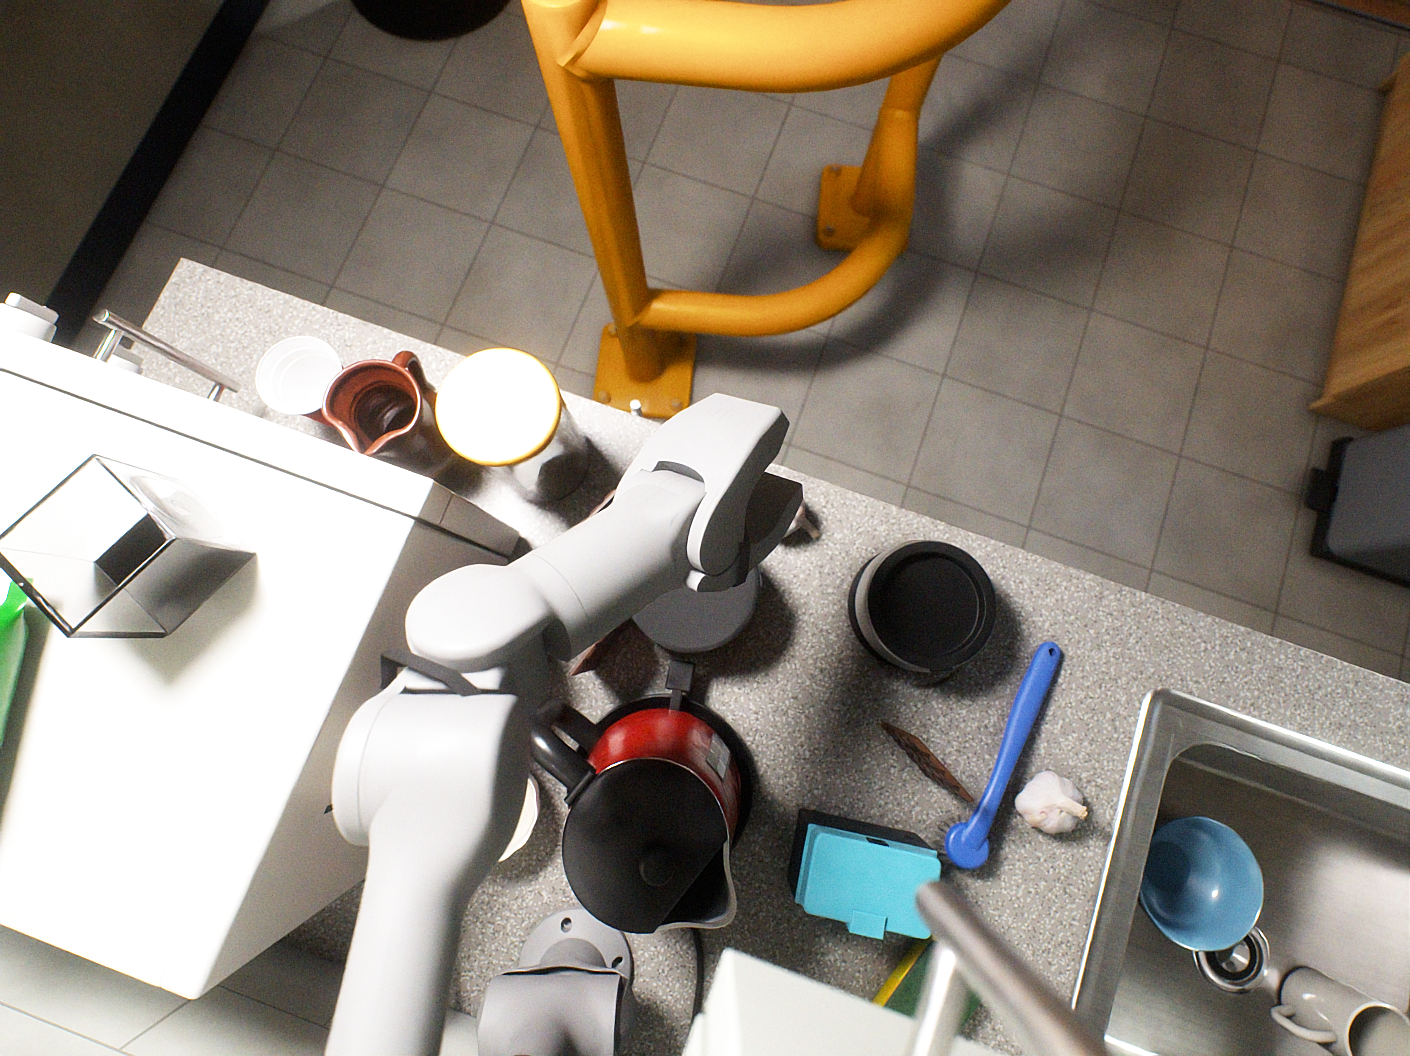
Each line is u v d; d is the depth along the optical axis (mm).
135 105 1702
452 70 1912
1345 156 1912
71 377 515
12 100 1462
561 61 765
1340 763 737
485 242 1821
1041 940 703
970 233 1850
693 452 462
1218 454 1751
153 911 449
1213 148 1910
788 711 740
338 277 1795
